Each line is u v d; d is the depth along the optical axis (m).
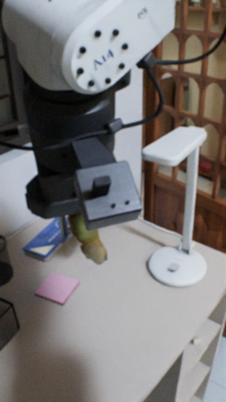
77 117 0.314
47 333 0.733
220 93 2.613
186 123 2.836
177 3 2.375
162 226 1.616
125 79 0.352
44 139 0.337
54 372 0.656
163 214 1.581
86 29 0.247
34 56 0.292
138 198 0.269
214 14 2.302
